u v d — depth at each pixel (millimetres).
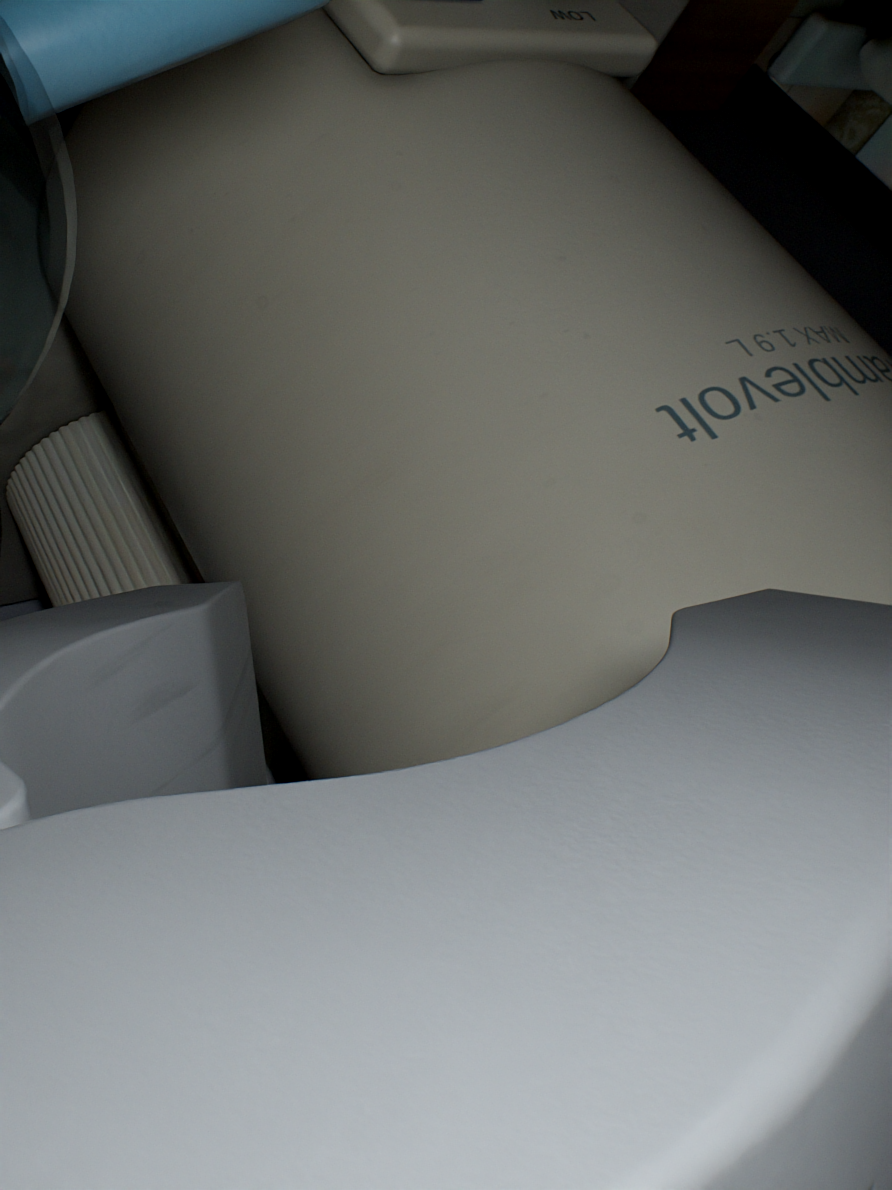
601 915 63
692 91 966
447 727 214
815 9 1866
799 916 61
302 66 269
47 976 62
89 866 73
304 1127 51
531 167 248
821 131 1095
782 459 209
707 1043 53
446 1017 56
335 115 261
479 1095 51
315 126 261
